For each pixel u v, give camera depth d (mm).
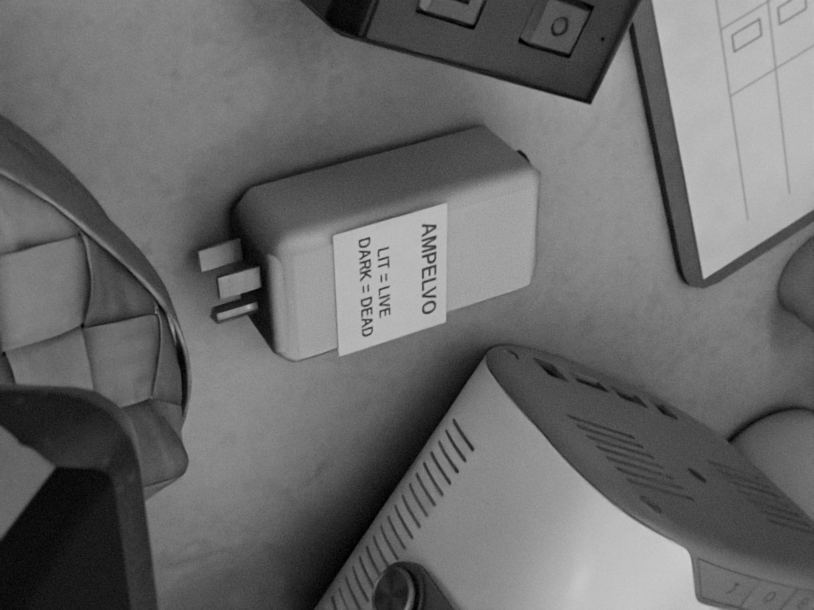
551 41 270
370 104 323
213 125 305
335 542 406
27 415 63
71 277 219
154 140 300
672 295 419
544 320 396
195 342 337
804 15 374
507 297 383
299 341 313
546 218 373
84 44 279
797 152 405
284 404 364
